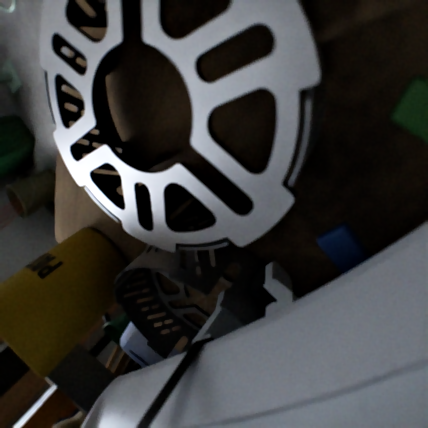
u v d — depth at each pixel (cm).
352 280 7.5
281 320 8.6
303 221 13.2
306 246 13.8
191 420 7.6
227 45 10.6
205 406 7.7
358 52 8.5
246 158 13.0
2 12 132.0
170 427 7.9
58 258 19.6
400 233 11.0
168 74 12.5
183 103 13.0
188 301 21.9
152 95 13.6
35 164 198.6
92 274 20.3
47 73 10.5
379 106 9.1
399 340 5.1
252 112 11.7
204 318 21.5
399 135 9.2
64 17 8.5
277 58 6.3
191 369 9.9
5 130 164.5
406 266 6.3
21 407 114.9
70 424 31.9
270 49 9.9
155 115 14.2
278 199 8.4
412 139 9.0
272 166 7.9
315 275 14.5
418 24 7.2
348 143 10.4
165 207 11.1
